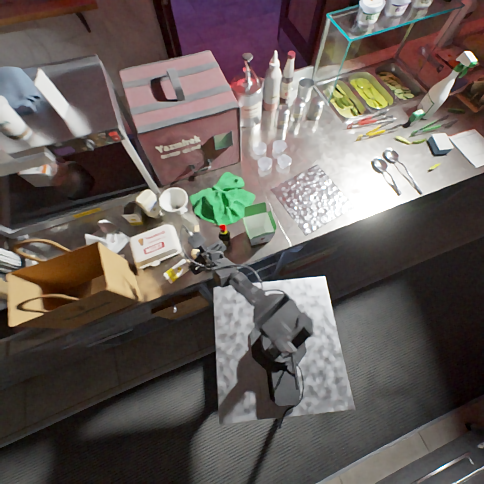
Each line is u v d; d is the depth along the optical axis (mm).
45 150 735
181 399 1554
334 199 1083
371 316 1747
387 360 1637
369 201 1079
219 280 669
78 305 710
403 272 1874
